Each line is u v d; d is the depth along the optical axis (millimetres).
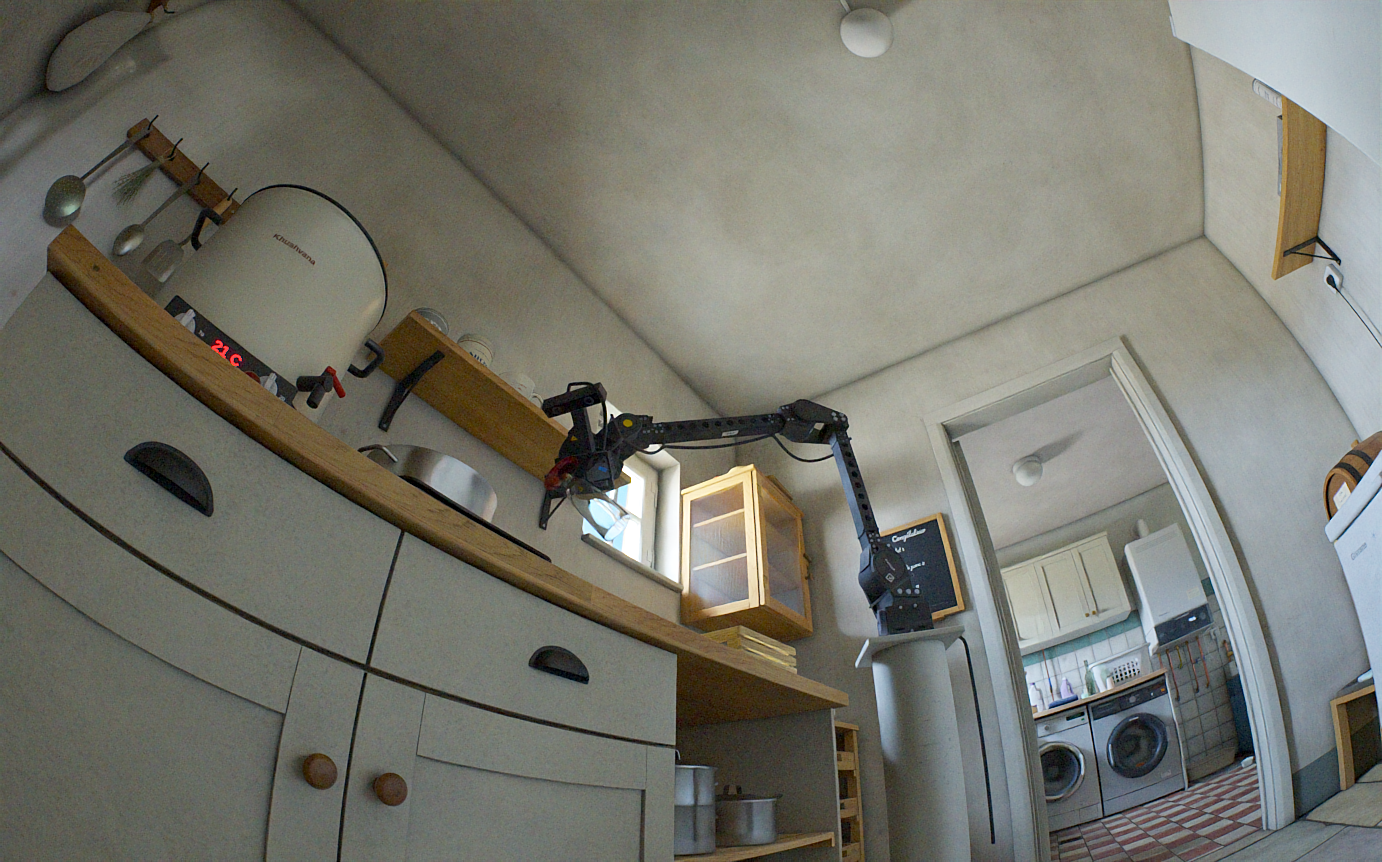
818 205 1885
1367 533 512
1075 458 3158
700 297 2243
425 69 1400
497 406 1292
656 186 1835
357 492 477
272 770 301
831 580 2122
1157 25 1041
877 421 2417
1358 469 712
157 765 209
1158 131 1393
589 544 1636
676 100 1572
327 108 1190
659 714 757
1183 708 2498
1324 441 1016
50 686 148
